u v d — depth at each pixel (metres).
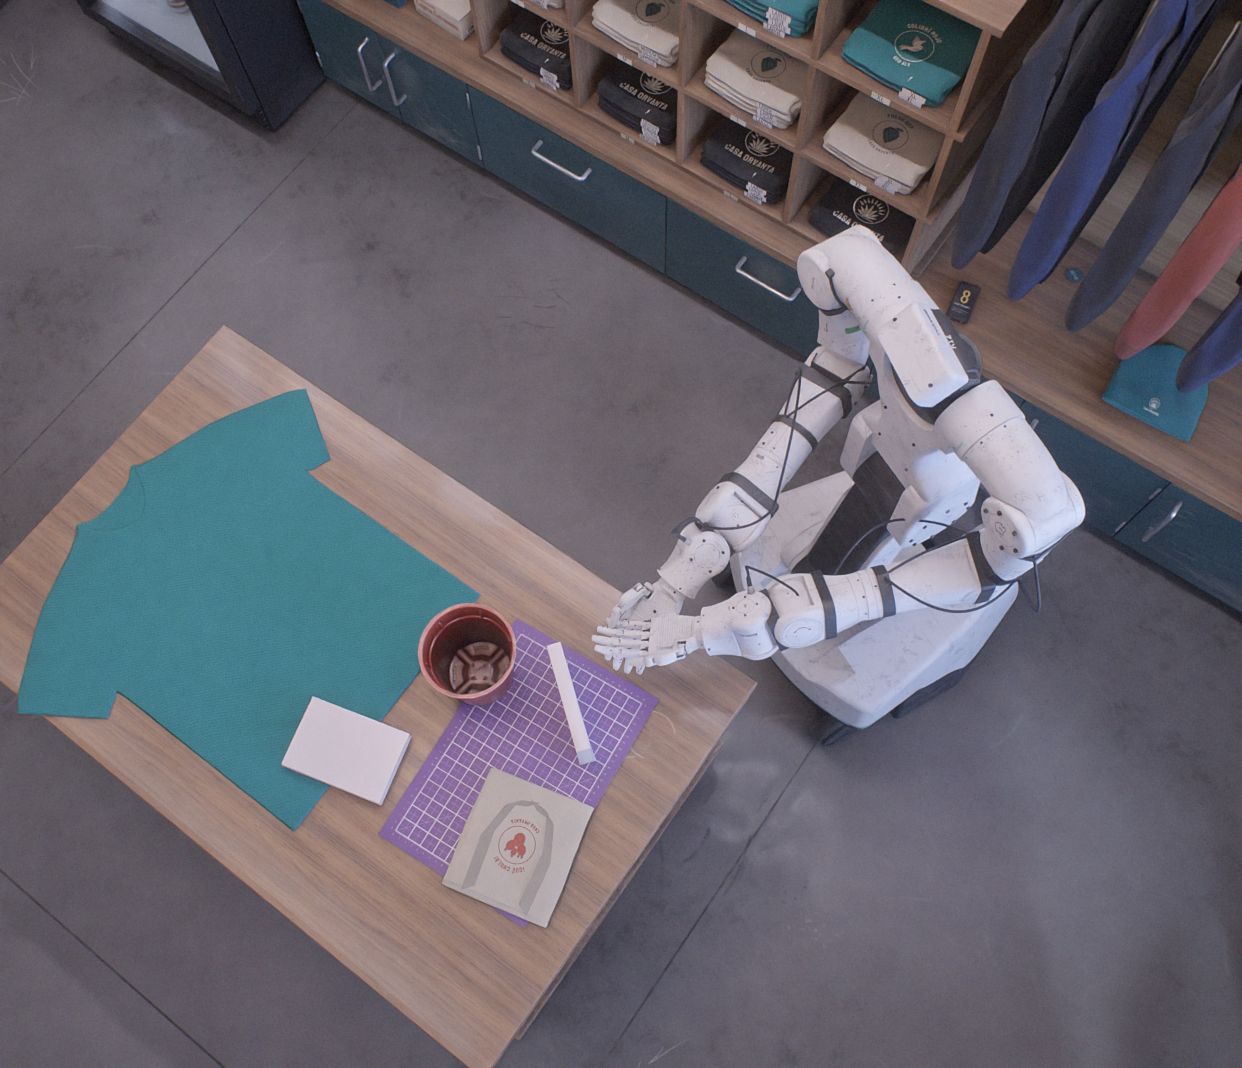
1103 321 2.661
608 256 3.311
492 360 3.211
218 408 2.290
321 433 2.258
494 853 1.950
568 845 1.950
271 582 2.152
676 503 3.038
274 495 2.214
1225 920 2.624
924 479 1.825
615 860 1.955
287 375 2.308
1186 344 2.631
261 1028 2.637
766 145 2.780
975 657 2.789
